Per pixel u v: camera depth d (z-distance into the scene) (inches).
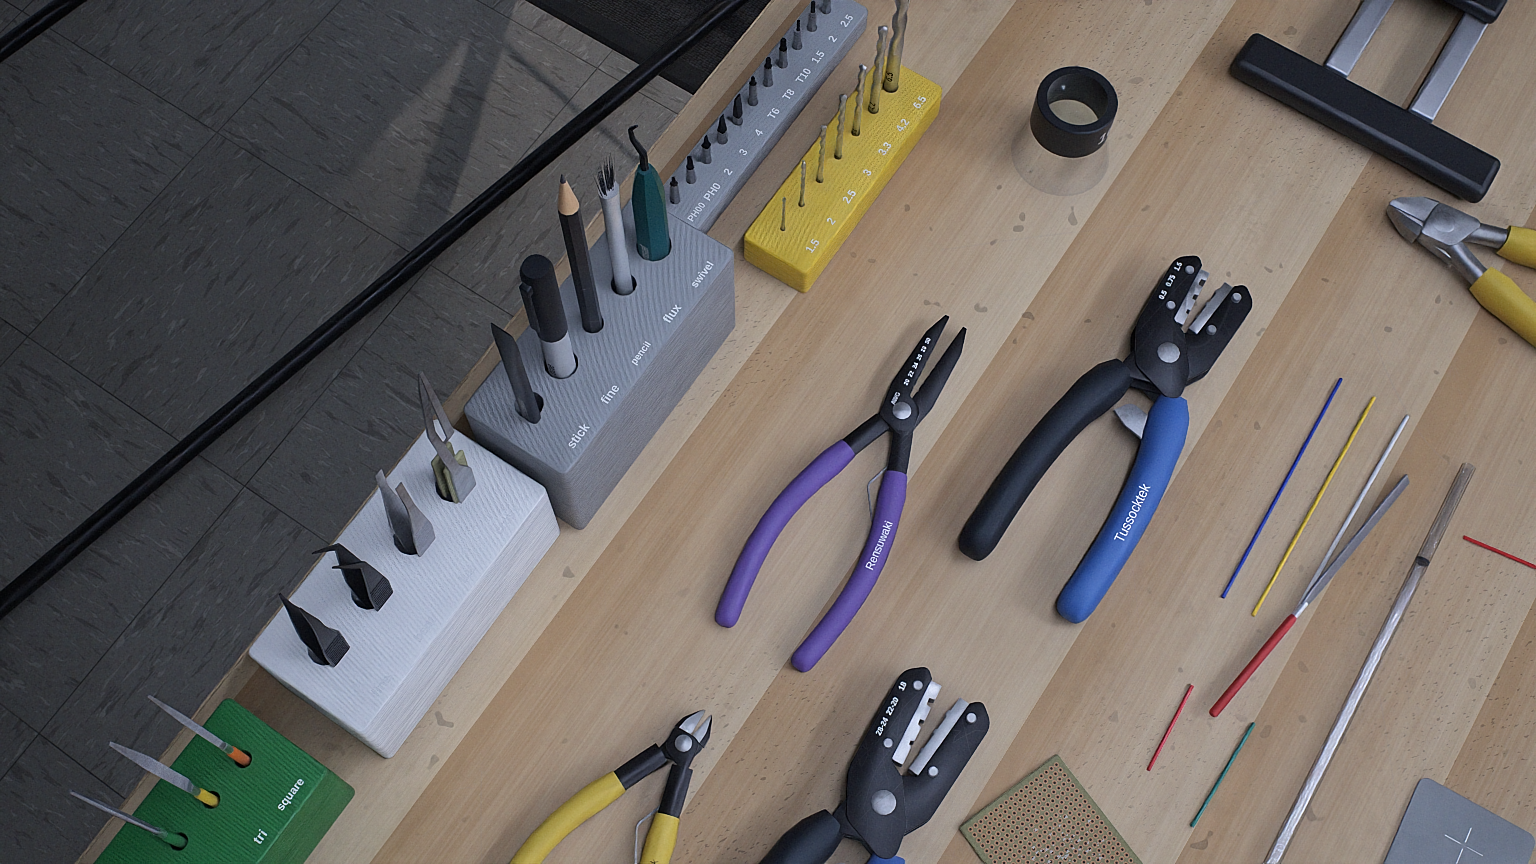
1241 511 26.45
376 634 23.48
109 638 60.87
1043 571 26.02
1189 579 25.99
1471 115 29.53
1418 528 26.36
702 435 26.88
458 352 65.70
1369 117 28.79
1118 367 26.65
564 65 71.21
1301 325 27.80
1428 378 27.43
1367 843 24.37
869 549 25.74
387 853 24.18
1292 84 29.04
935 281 28.06
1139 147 29.17
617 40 71.66
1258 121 29.42
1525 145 29.29
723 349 27.51
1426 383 27.39
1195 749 24.91
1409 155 28.55
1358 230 28.55
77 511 62.85
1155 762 24.83
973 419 27.05
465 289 66.82
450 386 65.10
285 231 67.82
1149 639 25.59
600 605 25.72
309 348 56.34
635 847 24.01
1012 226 28.50
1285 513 26.44
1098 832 24.32
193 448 54.90
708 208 27.95
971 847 24.30
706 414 27.03
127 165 69.03
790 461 26.72
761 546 25.73
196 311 66.31
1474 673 25.42
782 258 27.31
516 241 67.73
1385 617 25.77
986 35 30.10
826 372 27.36
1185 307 27.24
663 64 61.28
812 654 25.06
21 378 65.06
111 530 62.56
